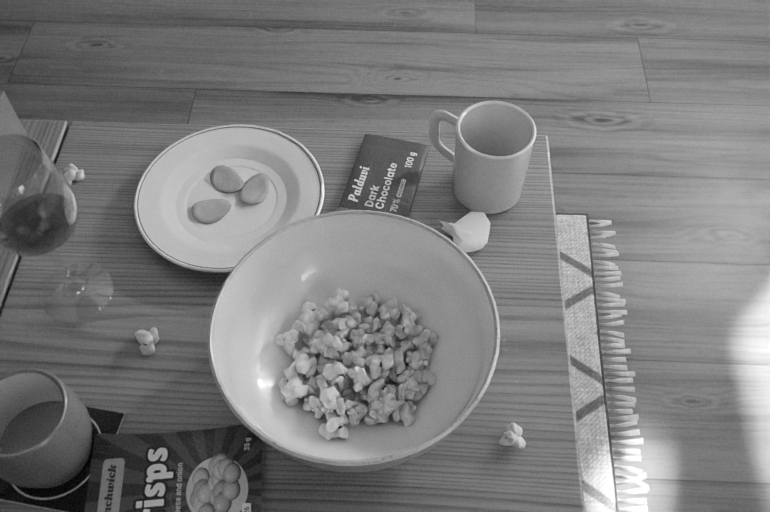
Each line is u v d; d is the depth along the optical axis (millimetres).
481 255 860
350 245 797
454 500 710
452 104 1617
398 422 732
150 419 752
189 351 793
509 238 873
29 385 699
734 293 1364
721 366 1285
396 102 1620
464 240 843
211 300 827
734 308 1347
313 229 774
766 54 1705
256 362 751
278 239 760
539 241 871
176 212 881
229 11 1779
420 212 893
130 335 803
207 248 846
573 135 1570
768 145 1557
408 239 779
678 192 1489
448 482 719
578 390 1253
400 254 794
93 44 1716
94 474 713
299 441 706
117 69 1672
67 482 713
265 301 776
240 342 746
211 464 711
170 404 761
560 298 829
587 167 1523
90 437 700
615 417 1230
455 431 746
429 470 725
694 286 1372
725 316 1338
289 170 908
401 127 1581
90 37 1728
